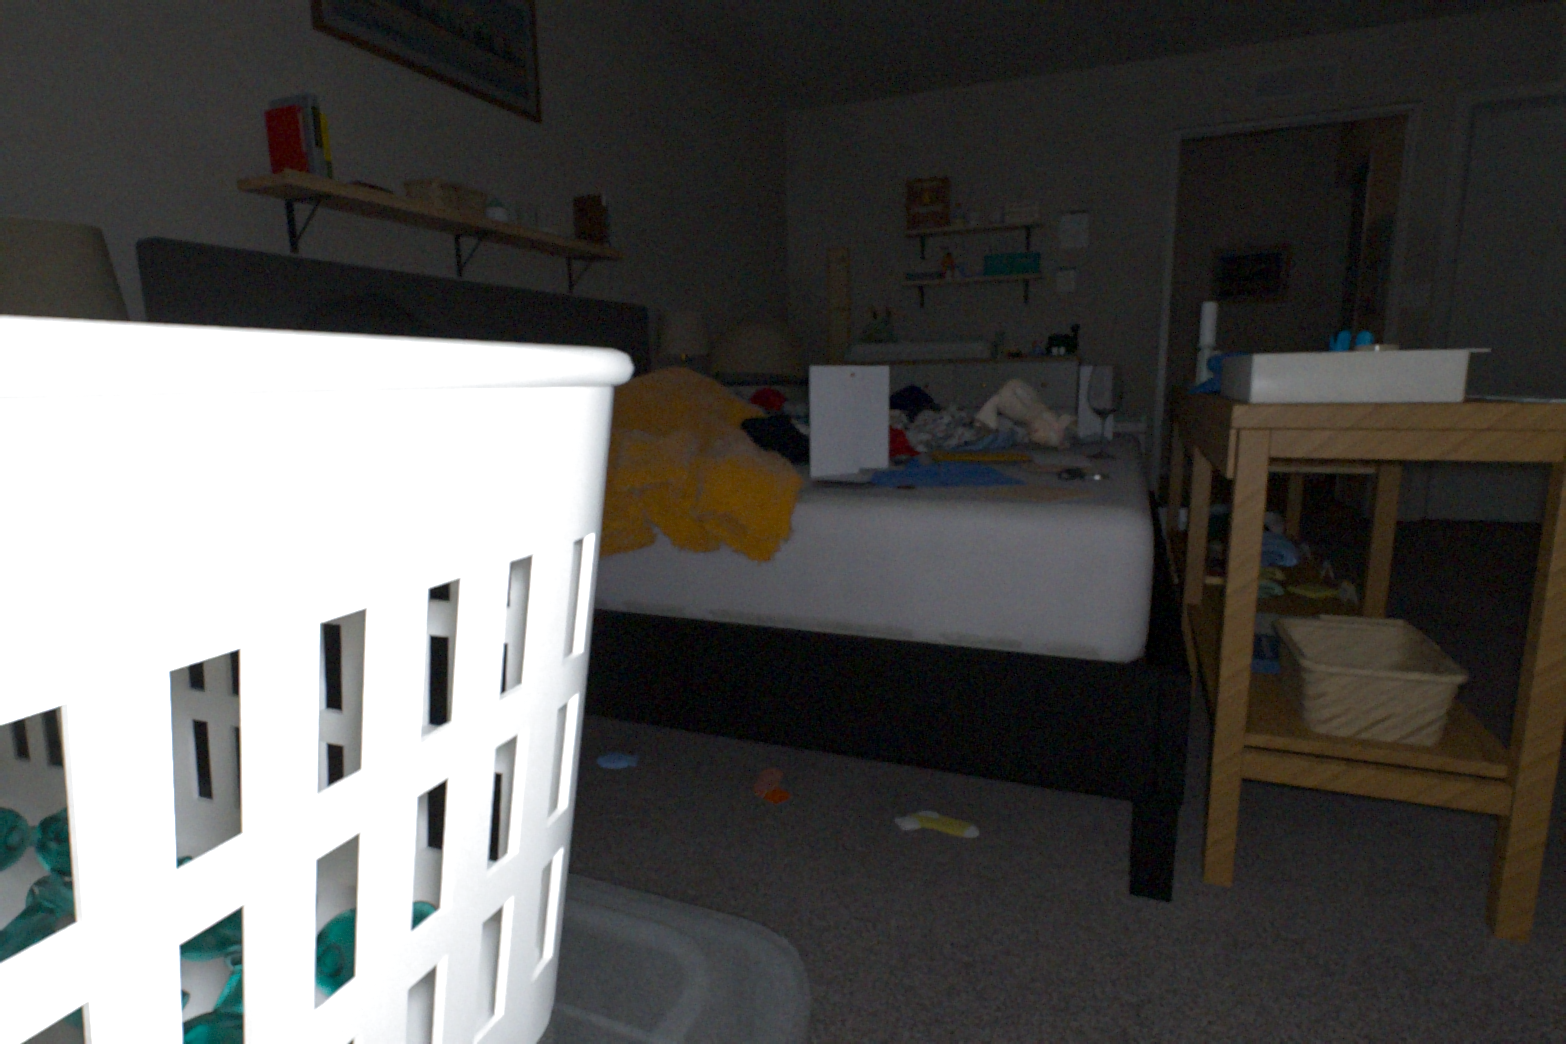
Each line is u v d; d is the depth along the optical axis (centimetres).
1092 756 125.7
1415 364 110.7
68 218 177.5
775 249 524.3
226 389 13.9
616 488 146.1
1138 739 122.7
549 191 321.2
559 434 23.4
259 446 14.9
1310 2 382.3
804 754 177.8
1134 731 122.7
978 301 503.7
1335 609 193.7
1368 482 447.6
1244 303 615.2
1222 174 606.5
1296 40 423.8
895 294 521.6
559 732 30.4
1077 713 125.4
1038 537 130.3
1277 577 202.6
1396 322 428.5
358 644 34.7
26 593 11.9
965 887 130.6
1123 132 459.6
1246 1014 103.8
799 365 435.0
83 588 12.6
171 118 195.2
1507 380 417.4
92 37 179.8
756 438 205.5
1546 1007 104.1
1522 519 424.2
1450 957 113.2
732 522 143.8
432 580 19.6
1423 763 120.0
